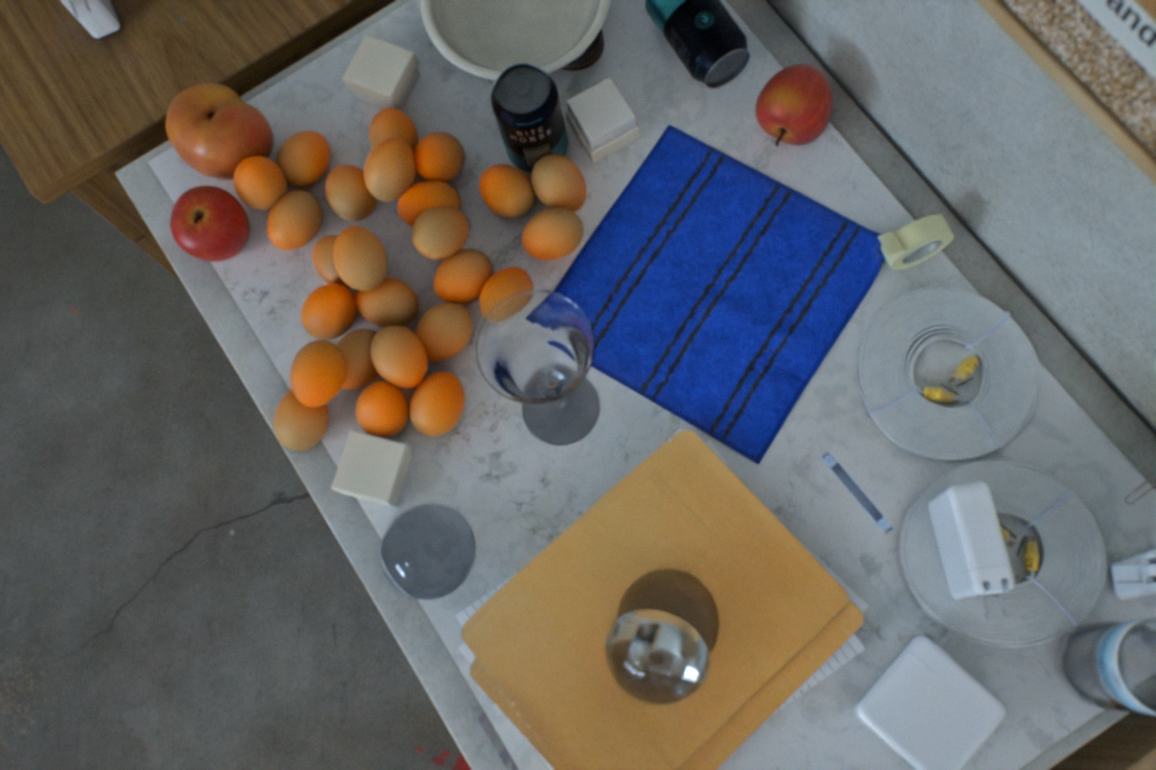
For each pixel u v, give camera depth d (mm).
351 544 937
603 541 885
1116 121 701
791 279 961
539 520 924
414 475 946
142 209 1048
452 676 898
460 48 1035
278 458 1915
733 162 998
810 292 956
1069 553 868
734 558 872
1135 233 774
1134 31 643
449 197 978
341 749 1767
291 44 1116
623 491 893
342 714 1782
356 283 936
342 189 981
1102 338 891
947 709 825
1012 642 854
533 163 990
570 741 846
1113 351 889
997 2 732
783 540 873
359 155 1039
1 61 1133
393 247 1009
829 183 985
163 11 1133
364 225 1018
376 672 1795
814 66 1023
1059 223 847
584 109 988
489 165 1023
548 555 885
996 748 842
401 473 920
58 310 2036
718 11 983
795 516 904
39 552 1909
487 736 883
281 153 999
